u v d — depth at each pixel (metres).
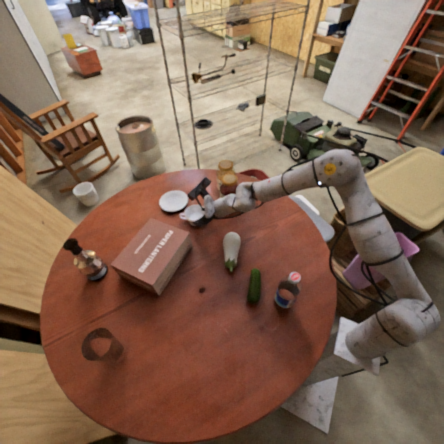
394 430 1.316
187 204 1.207
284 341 0.790
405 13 2.629
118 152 3.124
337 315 1.714
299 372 0.734
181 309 0.871
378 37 2.907
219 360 0.763
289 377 0.727
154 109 3.856
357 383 1.457
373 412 1.368
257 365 0.750
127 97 4.186
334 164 0.565
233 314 0.852
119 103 4.047
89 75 4.841
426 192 1.510
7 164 2.743
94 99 4.189
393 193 1.516
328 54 4.178
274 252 1.008
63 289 0.939
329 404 1.388
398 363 1.514
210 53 5.522
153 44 6.165
